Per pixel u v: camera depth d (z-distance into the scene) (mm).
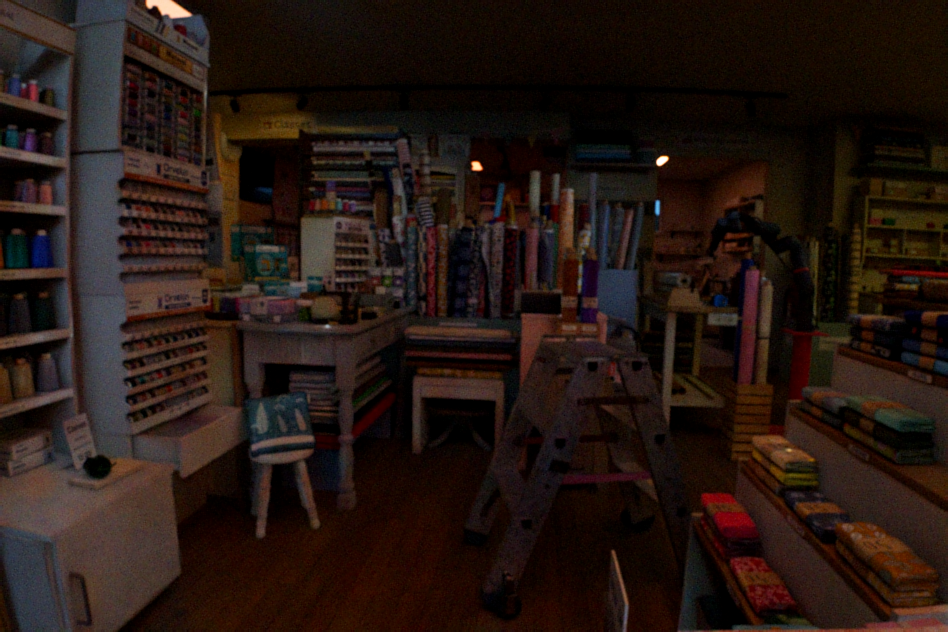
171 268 1864
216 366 2217
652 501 2372
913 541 804
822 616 878
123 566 1319
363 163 3852
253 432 1972
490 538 2020
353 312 2175
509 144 5280
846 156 4874
